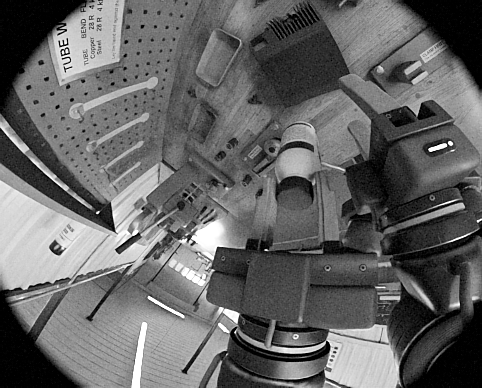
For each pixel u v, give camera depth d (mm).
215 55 324
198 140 601
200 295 9427
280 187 137
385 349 769
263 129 467
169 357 2766
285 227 2471
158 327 4355
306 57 224
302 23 177
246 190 751
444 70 98
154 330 3924
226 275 98
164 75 368
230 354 61
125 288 5949
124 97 315
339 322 54
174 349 3352
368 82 78
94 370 894
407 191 51
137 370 1459
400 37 113
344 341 1214
